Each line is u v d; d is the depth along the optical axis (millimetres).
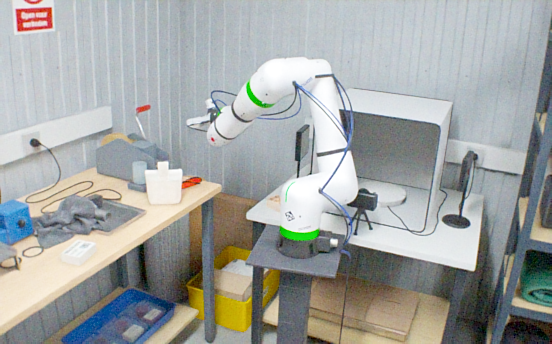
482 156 2328
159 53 2672
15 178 1937
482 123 2329
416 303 2384
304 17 2539
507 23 2142
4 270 1402
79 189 2024
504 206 2398
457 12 2223
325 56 2562
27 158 1980
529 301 1963
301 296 1690
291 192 1560
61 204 1751
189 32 2850
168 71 2789
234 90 2840
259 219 2062
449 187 2491
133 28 2442
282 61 1576
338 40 2502
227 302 2468
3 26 1751
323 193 1594
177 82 2891
